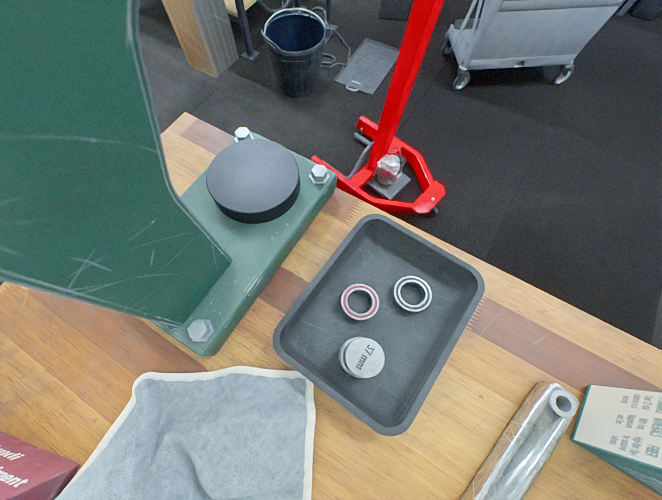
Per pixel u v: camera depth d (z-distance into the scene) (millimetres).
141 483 150
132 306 132
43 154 71
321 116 1421
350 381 201
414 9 664
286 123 1407
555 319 217
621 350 208
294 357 192
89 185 85
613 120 1382
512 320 217
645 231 1170
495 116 1407
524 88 1472
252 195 206
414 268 230
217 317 192
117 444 155
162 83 1517
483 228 1189
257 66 1555
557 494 178
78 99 71
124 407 199
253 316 220
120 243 107
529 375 203
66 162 76
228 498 159
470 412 195
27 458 176
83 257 96
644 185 1249
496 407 196
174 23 112
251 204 203
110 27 69
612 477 181
